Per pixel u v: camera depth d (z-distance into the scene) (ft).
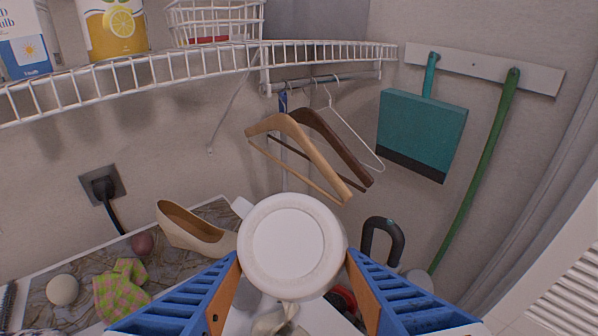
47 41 0.722
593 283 0.932
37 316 1.191
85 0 0.775
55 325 1.168
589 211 0.884
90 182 1.914
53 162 1.640
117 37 0.905
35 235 1.693
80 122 1.693
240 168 3.093
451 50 1.698
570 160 1.152
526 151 1.518
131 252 1.809
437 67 1.850
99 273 1.585
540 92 1.287
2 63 0.928
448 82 1.864
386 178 2.805
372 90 2.541
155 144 2.248
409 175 2.533
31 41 0.672
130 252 1.808
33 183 1.569
